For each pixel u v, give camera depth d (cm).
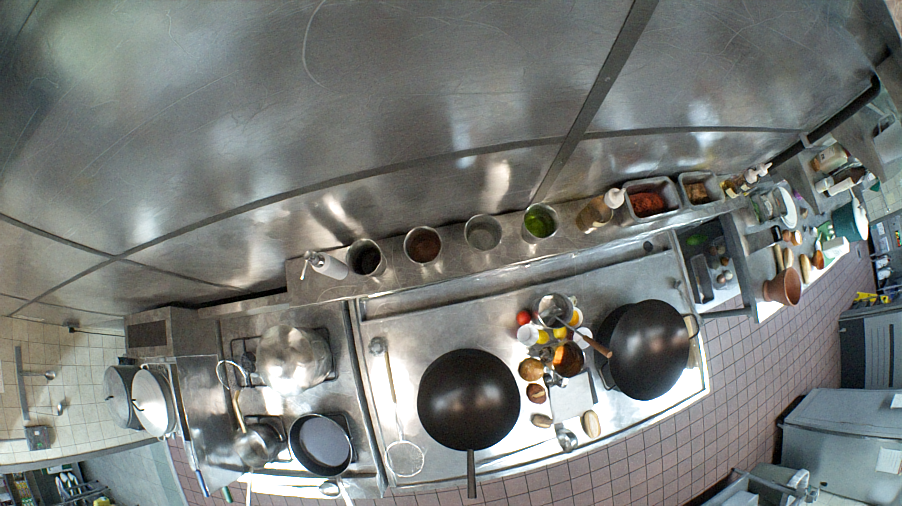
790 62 23.4
